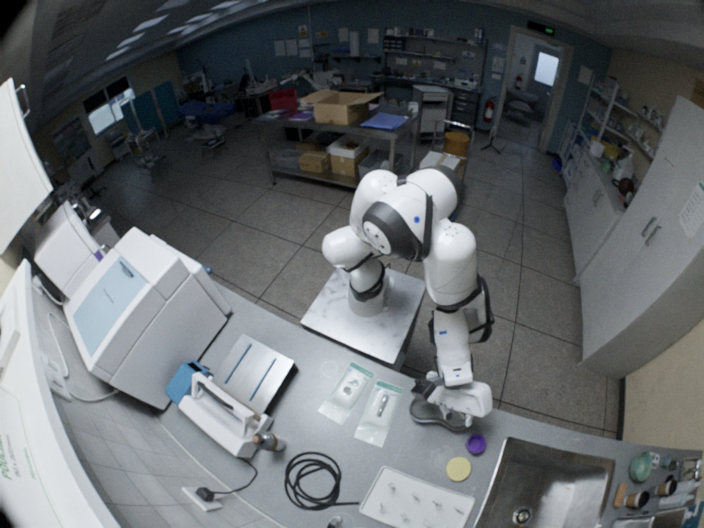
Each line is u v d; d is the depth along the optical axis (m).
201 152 4.178
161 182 3.592
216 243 2.529
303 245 2.467
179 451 0.585
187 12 2.481
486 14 2.656
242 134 4.523
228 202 2.991
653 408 0.940
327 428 0.717
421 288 1.091
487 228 2.596
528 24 2.428
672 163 0.794
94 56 1.771
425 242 0.432
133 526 0.158
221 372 0.749
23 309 0.125
